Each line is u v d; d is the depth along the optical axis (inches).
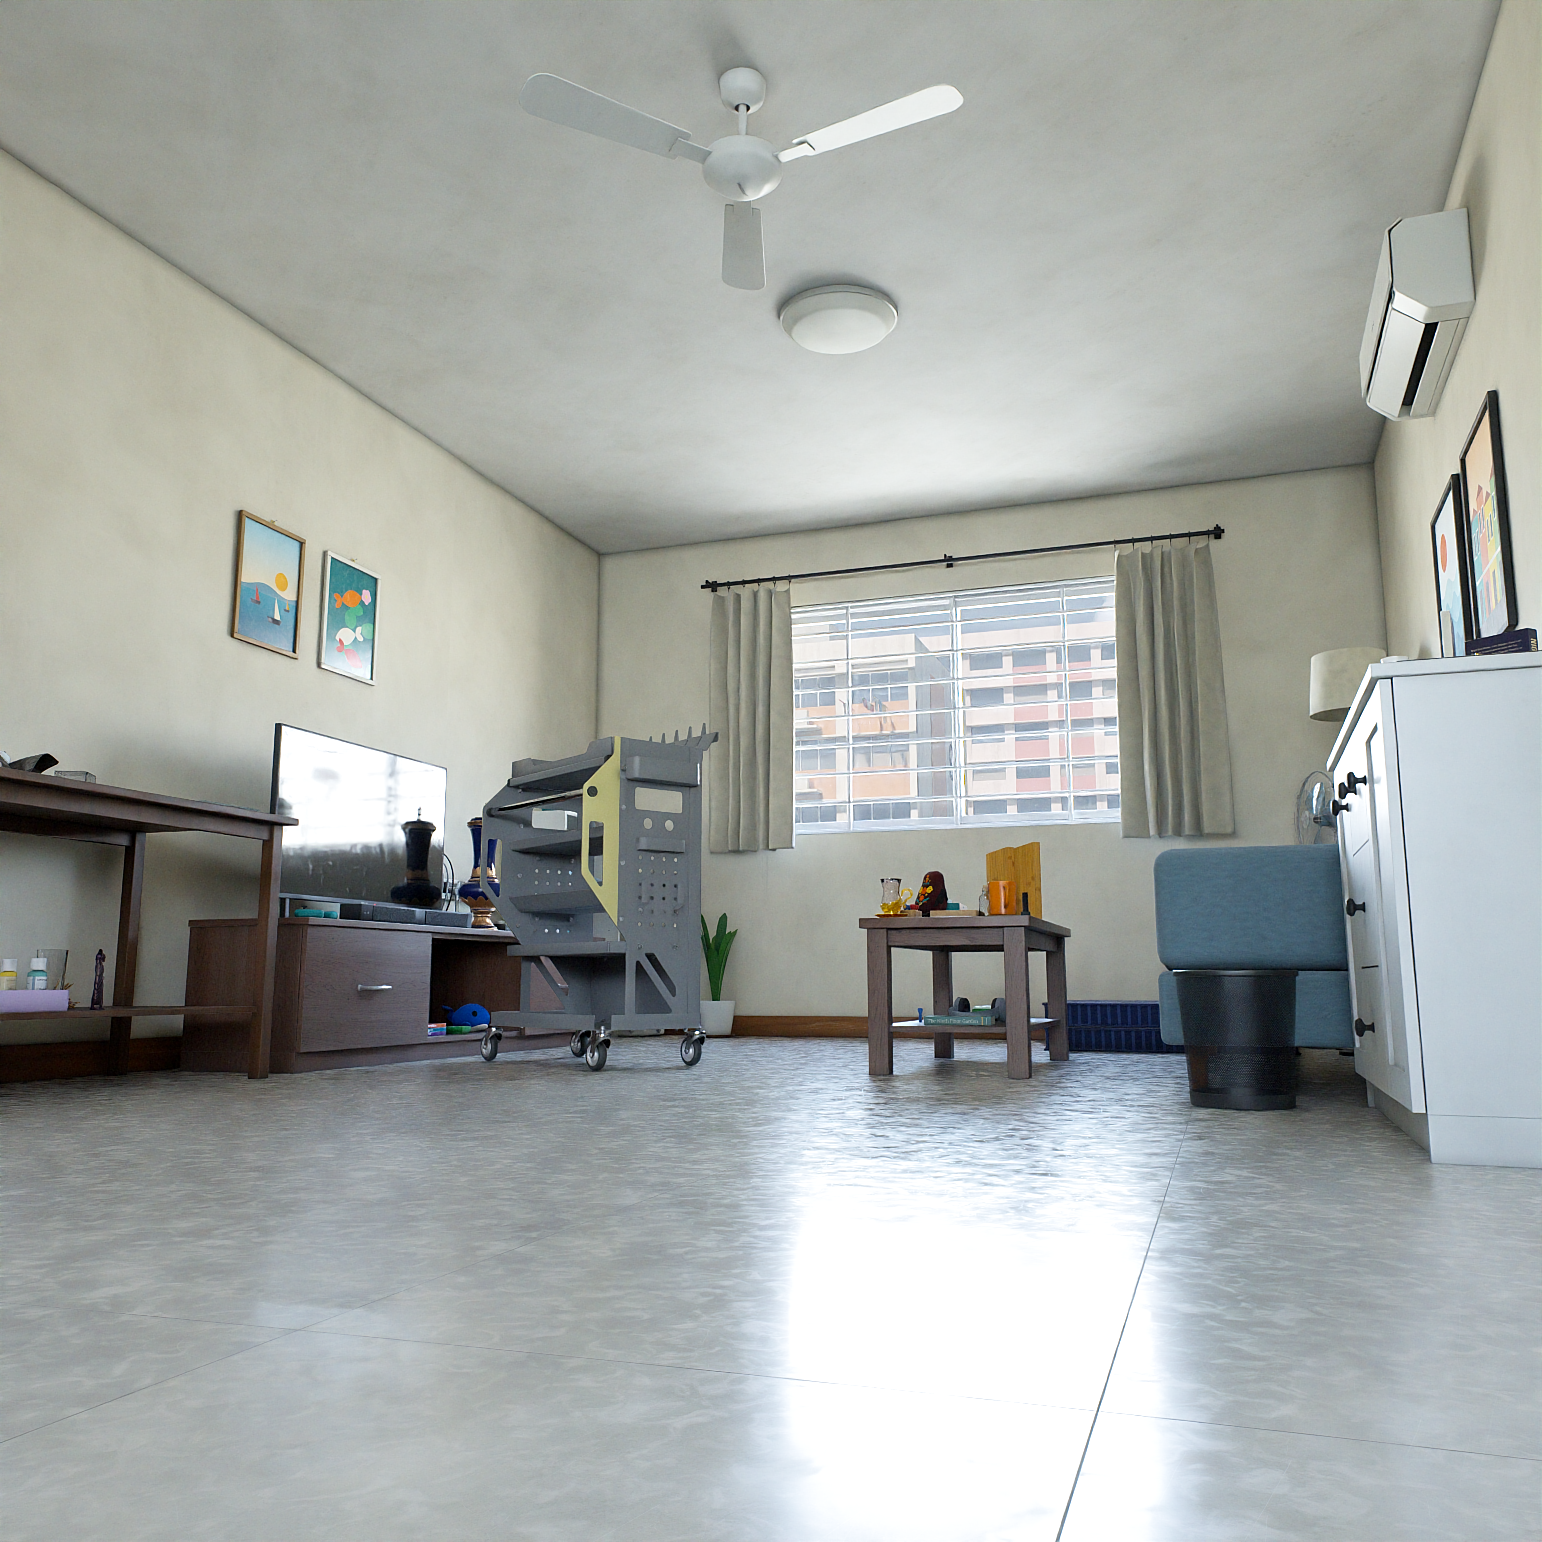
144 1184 69.27
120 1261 50.12
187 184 154.15
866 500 253.90
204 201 157.44
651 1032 255.99
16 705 145.50
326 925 158.50
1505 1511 26.47
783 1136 89.69
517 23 128.29
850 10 126.57
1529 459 123.58
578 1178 70.61
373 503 209.36
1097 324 186.43
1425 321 148.05
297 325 186.71
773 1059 179.49
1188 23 128.50
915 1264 49.04
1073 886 242.46
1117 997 236.98
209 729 172.78
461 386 205.52
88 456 156.70
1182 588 239.84
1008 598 257.39
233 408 180.42
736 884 264.33
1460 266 144.54
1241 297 179.33
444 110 140.94
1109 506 250.93
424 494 223.13
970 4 125.86
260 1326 40.49
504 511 248.22
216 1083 139.05
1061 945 179.01
